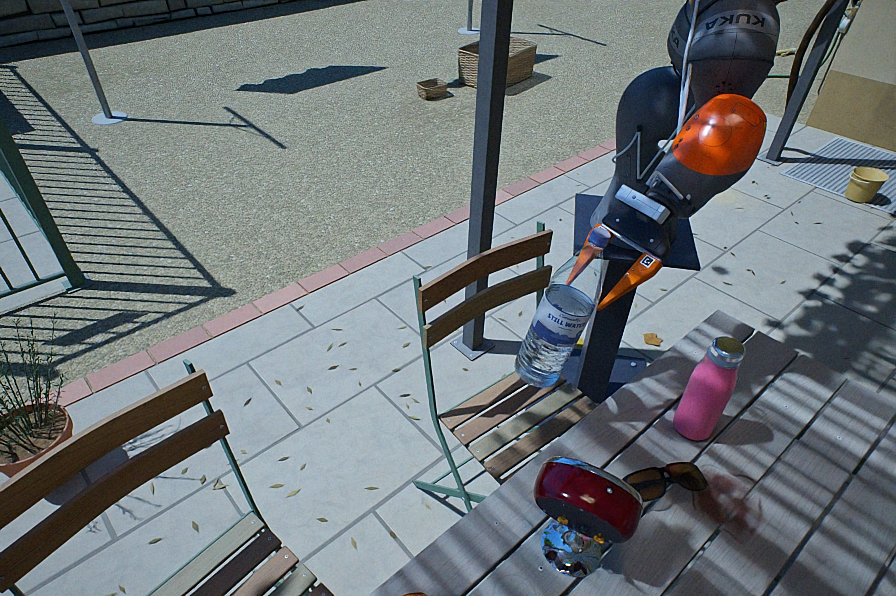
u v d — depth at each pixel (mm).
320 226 3003
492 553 943
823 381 1242
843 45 3709
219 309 2502
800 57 3300
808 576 930
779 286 2689
